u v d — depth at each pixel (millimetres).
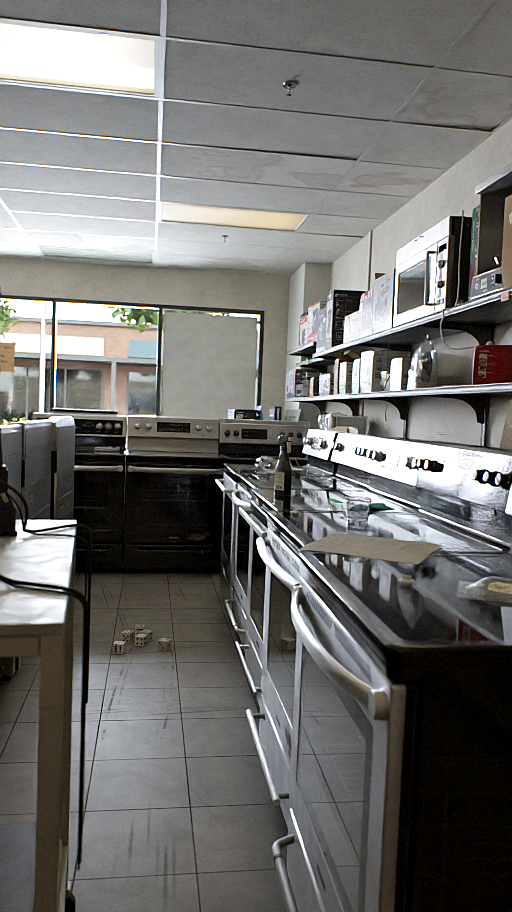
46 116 3940
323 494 3223
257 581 3266
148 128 4051
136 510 5432
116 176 4914
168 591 4992
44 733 907
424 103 3593
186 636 4015
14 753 2595
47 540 1442
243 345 8282
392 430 5410
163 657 3661
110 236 6652
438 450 2535
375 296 4510
